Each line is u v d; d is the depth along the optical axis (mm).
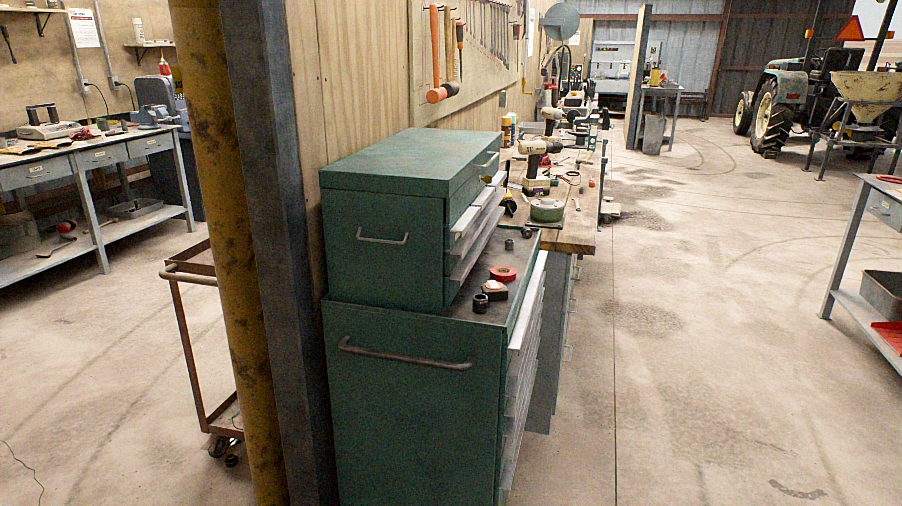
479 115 3083
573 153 3459
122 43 4521
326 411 1555
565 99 4616
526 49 4196
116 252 4191
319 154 1349
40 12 3789
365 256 1316
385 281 1328
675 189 6068
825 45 10405
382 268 1316
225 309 1500
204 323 3187
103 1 4309
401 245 1278
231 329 1518
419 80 1956
